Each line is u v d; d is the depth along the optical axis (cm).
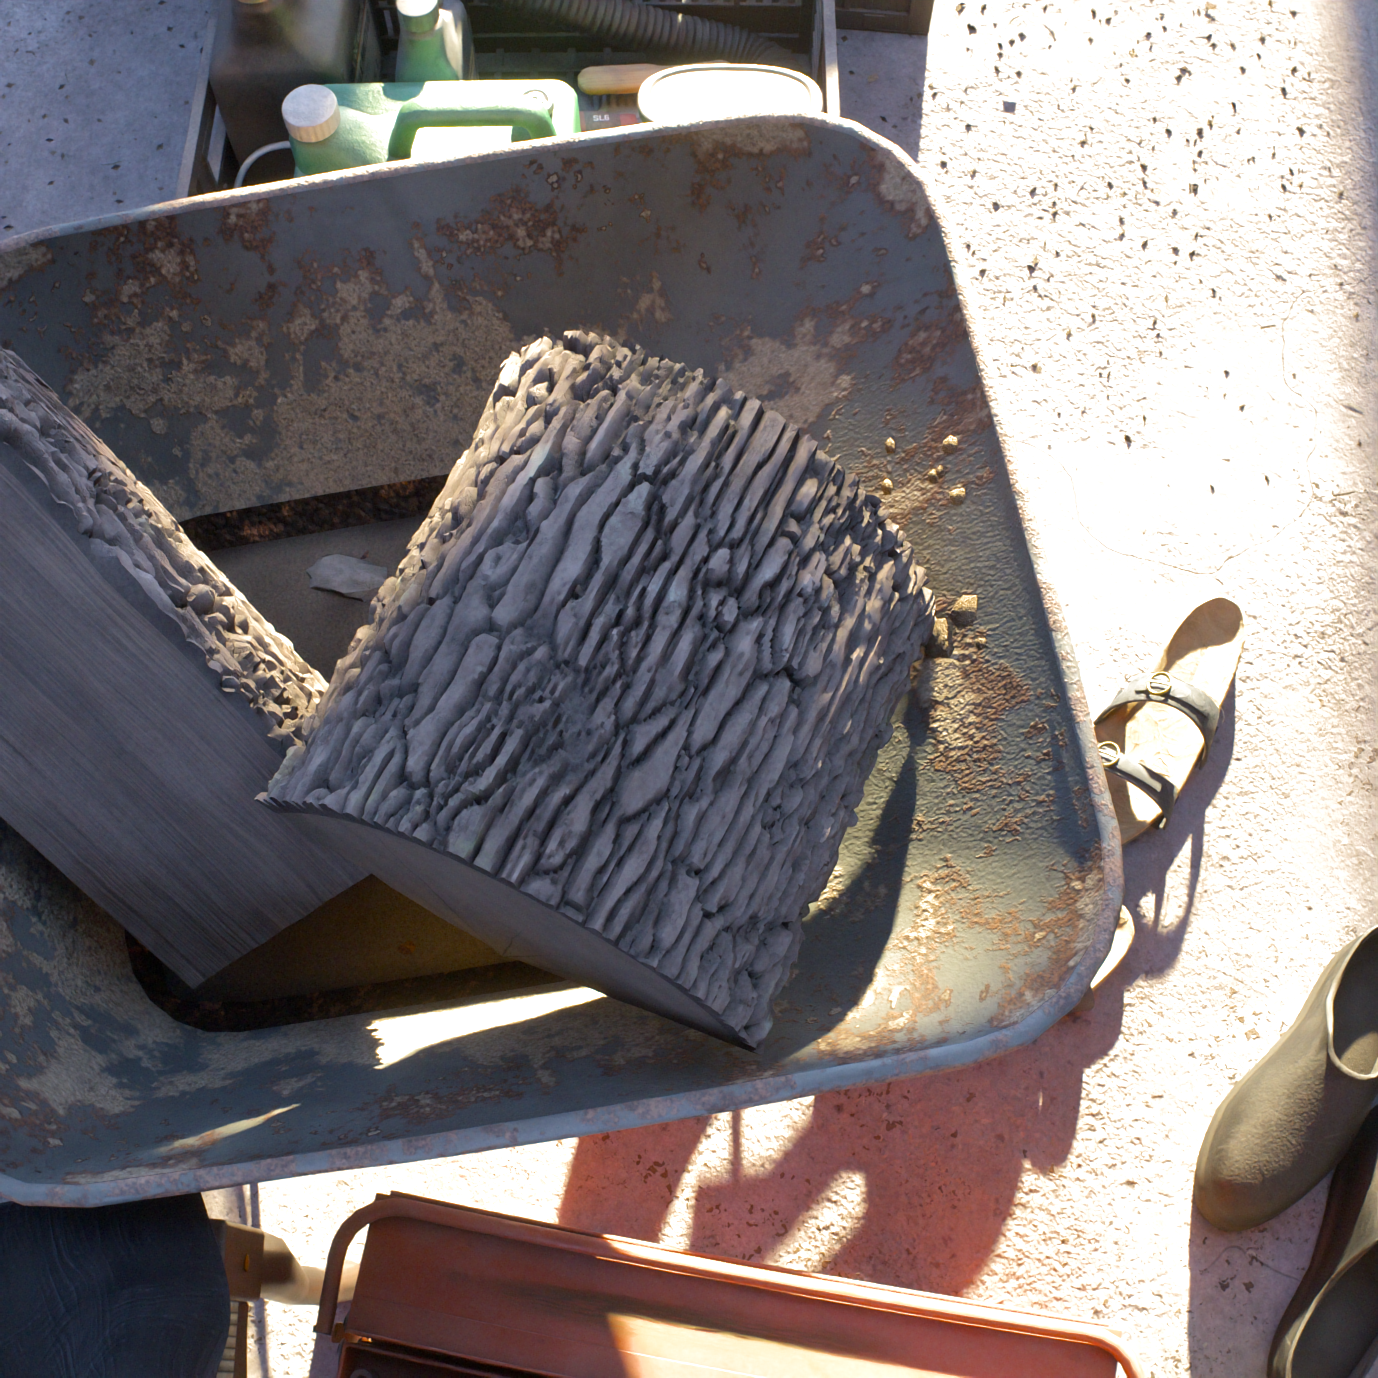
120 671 91.7
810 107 147.7
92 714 93.5
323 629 120.0
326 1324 115.5
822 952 101.0
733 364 114.7
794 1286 114.0
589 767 84.4
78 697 93.0
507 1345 114.0
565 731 84.9
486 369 117.5
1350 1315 130.6
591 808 83.6
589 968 90.1
